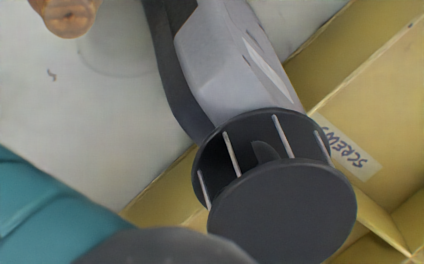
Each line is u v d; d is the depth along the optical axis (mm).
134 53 404
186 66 301
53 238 67
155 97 421
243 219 265
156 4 350
